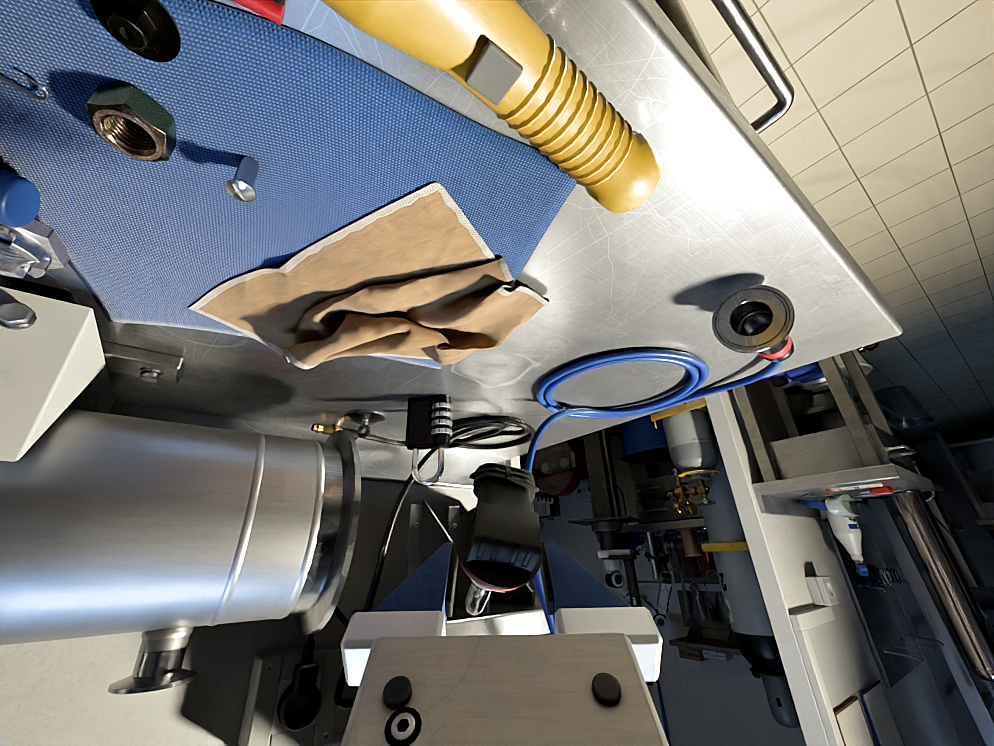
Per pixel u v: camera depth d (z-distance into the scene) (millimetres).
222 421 497
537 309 292
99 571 246
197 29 139
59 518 238
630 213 223
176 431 311
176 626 290
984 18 863
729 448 1459
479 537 126
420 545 605
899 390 2813
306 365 290
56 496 241
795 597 1280
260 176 193
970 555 3847
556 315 314
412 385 430
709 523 1646
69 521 240
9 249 226
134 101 152
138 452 278
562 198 210
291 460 338
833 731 1078
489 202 211
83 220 213
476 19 114
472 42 118
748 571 1496
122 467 266
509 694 85
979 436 3981
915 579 1929
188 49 145
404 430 575
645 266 264
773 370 389
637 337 350
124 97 150
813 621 1245
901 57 927
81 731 359
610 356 369
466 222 221
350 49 148
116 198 202
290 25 140
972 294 1819
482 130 175
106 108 149
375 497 596
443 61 123
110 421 292
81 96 158
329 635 497
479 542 125
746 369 419
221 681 425
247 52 146
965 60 937
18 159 181
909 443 4296
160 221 216
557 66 132
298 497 320
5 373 231
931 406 3277
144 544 258
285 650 457
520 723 80
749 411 1490
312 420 523
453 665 92
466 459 695
